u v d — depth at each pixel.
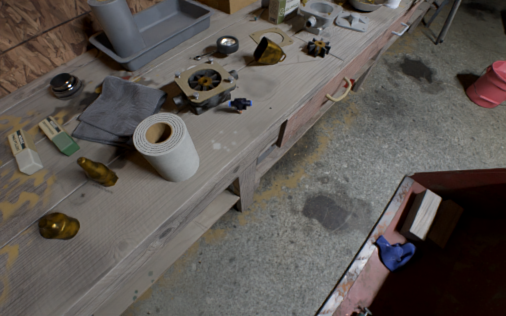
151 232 0.355
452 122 1.456
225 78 0.439
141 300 0.945
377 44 0.778
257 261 1.034
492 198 0.944
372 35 0.638
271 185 1.225
